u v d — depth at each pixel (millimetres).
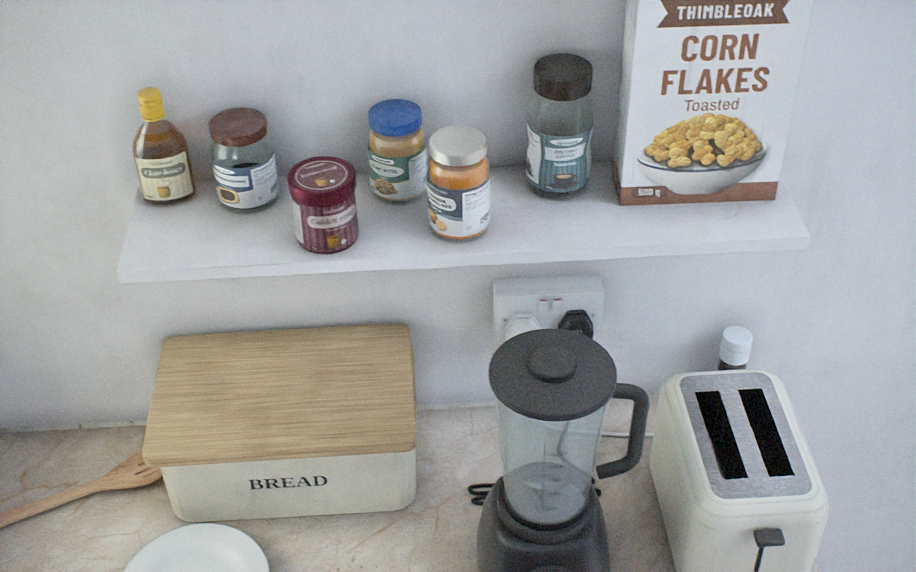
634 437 1375
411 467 1573
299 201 1320
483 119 1454
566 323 1603
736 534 1394
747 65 1312
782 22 1280
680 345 1720
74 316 1614
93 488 1637
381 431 1486
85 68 1376
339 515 1611
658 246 1369
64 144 1440
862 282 1664
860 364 1769
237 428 1494
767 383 1535
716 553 1416
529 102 1443
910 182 1557
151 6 1332
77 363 1669
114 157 1456
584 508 1428
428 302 1638
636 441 1378
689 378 1545
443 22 1367
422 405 1766
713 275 1639
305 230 1347
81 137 1435
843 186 1554
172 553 1542
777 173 1407
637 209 1422
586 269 1618
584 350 1334
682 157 1386
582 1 1361
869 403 1825
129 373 1688
